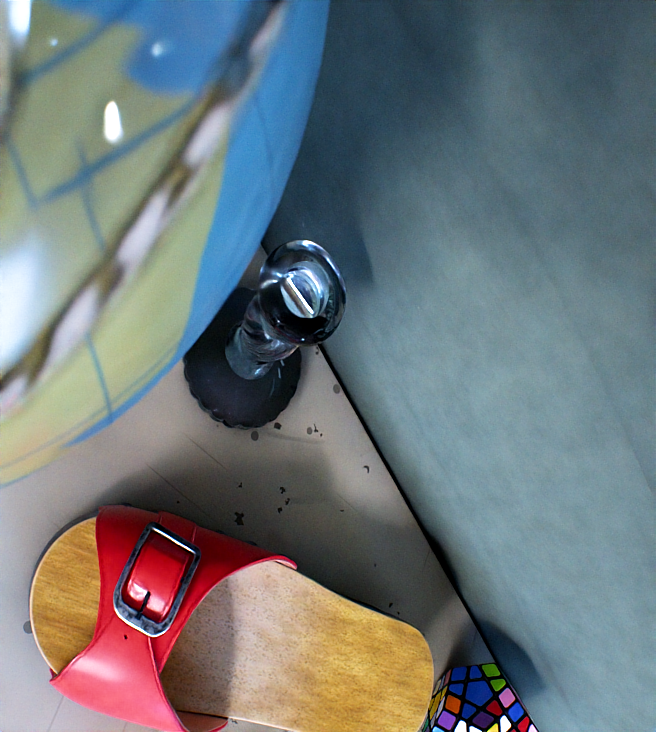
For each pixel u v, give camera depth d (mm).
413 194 248
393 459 385
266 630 293
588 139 168
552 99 172
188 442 336
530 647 352
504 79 183
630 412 204
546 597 310
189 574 246
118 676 229
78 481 305
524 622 343
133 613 232
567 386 226
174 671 279
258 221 118
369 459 384
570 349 216
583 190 179
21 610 278
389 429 369
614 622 268
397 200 259
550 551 287
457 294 256
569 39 156
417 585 380
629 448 212
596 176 172
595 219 180
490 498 311
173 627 240
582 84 161
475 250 234
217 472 339
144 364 107
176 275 94
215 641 287
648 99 145
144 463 322
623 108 153
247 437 352
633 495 221
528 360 238
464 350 271
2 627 272
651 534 221
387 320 312
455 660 381
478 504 324
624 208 169
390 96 230
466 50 189
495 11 172
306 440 368
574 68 160
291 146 118
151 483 322
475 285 244
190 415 339
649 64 140
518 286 224
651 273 171
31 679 272
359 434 385
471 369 273
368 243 293
